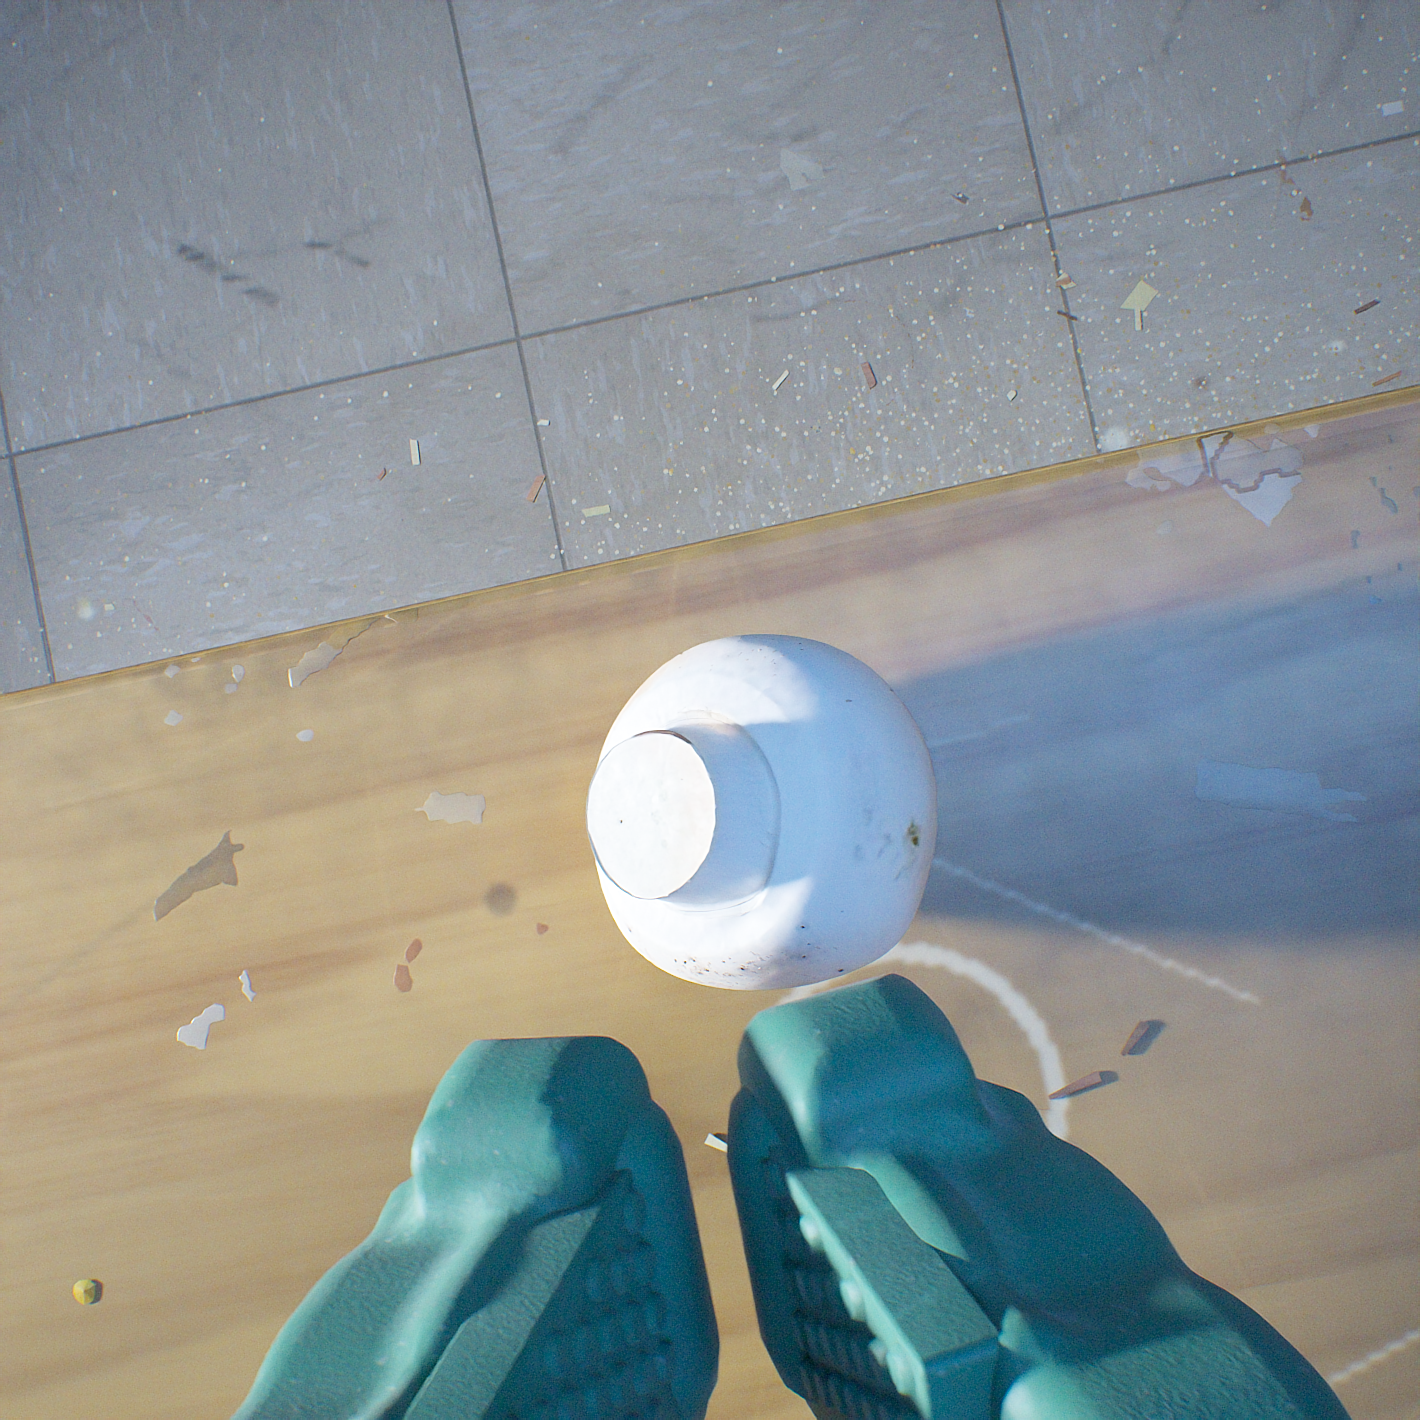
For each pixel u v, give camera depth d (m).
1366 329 1.055
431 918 0.274
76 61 1.125
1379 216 1.058
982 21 1.081
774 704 0.233
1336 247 1.059
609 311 1.091
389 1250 0.137
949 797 0.269
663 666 0.248
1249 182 1.065
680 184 1.091
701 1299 0.145
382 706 0.276
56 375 1.117
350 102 1.110
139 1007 0.277
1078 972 0.266
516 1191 0.135
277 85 1.114
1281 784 0.265
